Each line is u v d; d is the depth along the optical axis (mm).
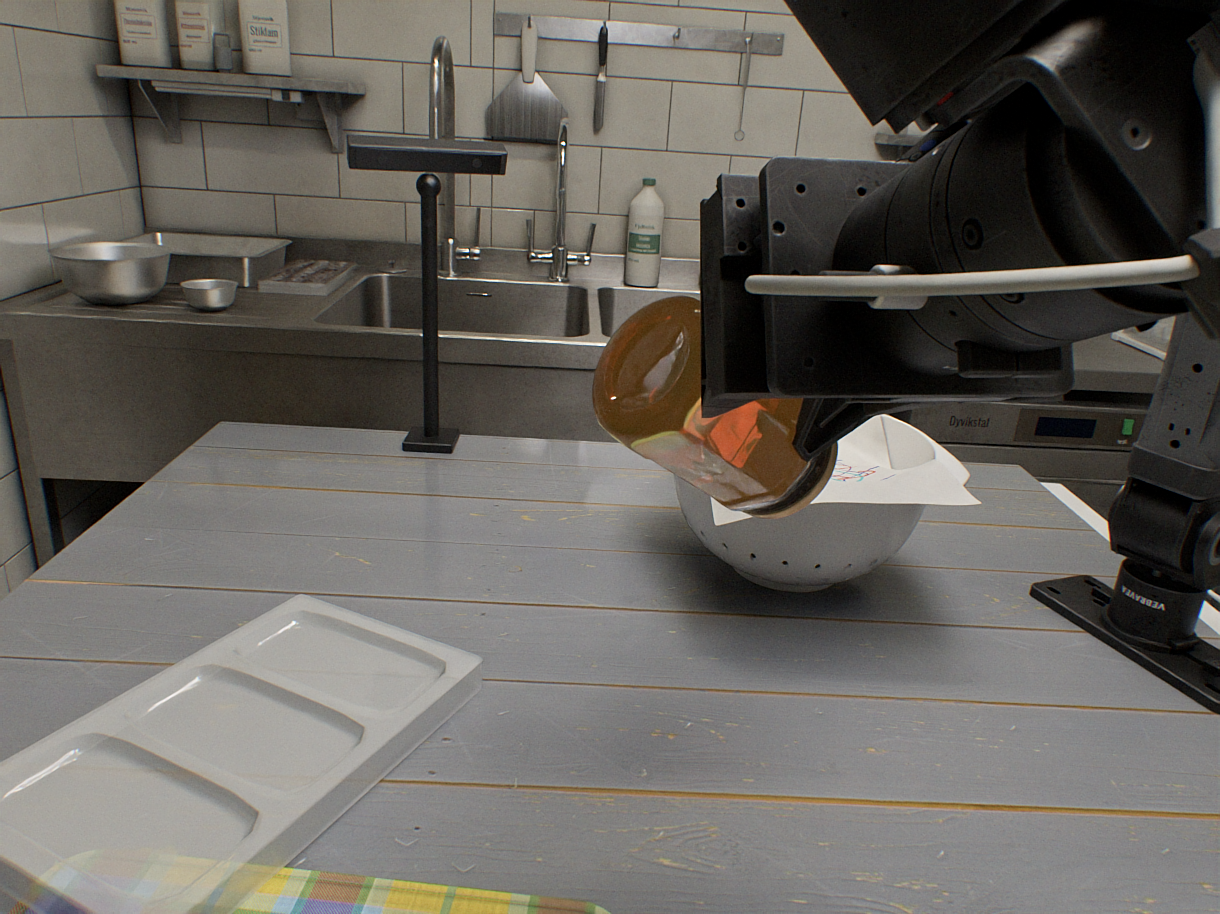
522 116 1986
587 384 1577
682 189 2084
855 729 627
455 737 593
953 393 276
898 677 691
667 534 901
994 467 1145
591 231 2055
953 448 1641
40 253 1666
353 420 1585
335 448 1063
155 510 879
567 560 836
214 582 758
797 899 486
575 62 1977
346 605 737
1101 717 659
